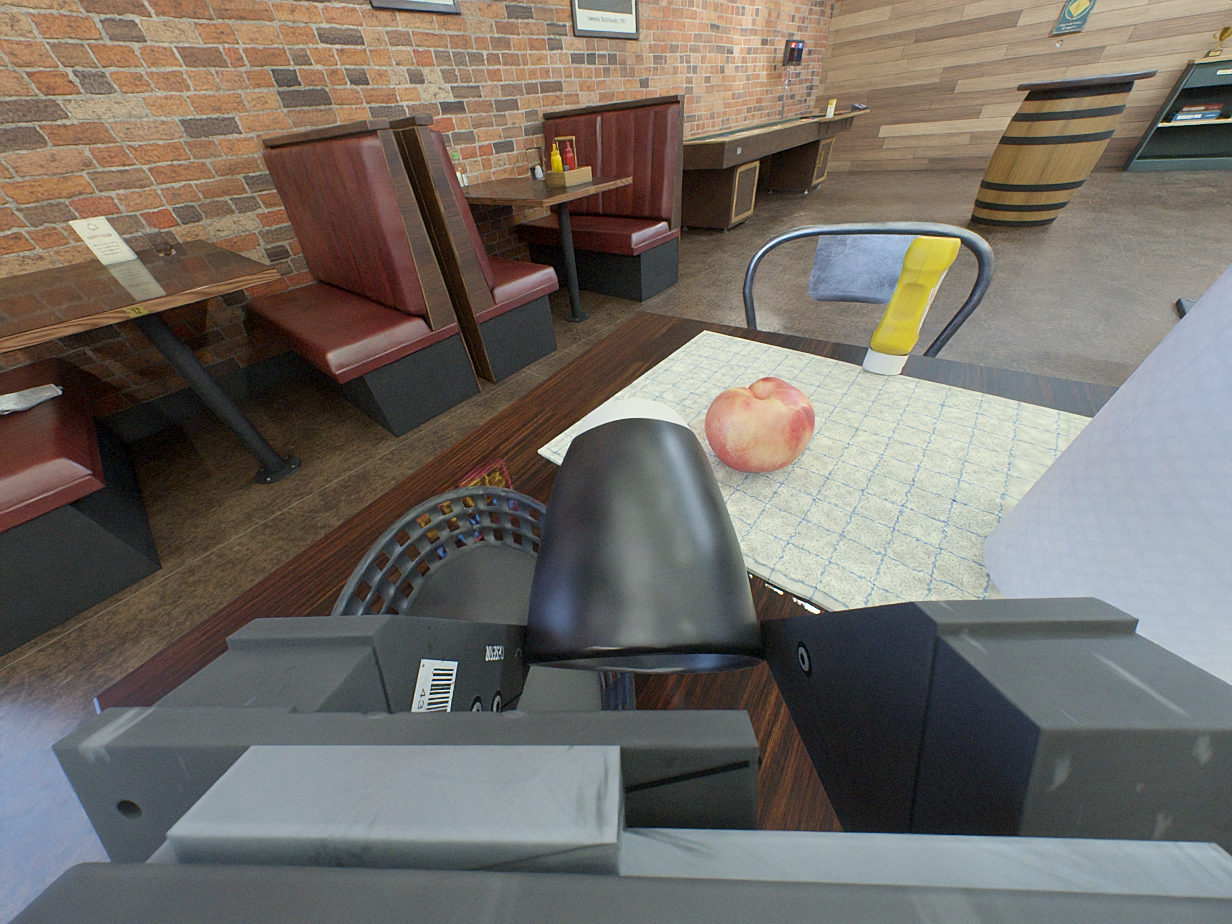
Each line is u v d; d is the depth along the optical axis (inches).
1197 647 7.71
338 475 64.58
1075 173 118.74
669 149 97.18
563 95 119.72
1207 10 158.51
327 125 82.84
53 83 58.96
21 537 42.89
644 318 27.23
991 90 201.67
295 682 2.18
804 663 3.94
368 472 64.47
